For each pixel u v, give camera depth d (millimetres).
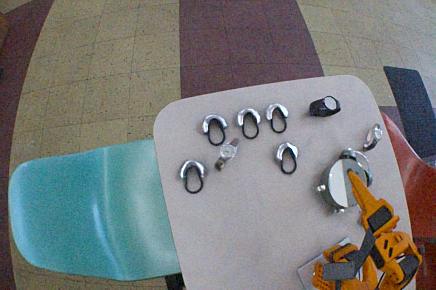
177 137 567
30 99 1384
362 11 1732
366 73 1524
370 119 601
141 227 798
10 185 447
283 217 526
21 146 1291
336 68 1515
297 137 577
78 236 642
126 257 746
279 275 490
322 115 591
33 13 1636
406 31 1731
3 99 1382
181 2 1627
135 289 1113
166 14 1588
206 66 1469
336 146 575
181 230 512
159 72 1449
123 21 1568
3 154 1269
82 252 619
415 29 1767
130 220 803
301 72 1487
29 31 1568
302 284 484
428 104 1493
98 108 1375
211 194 535
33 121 1341
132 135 1337
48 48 1505
